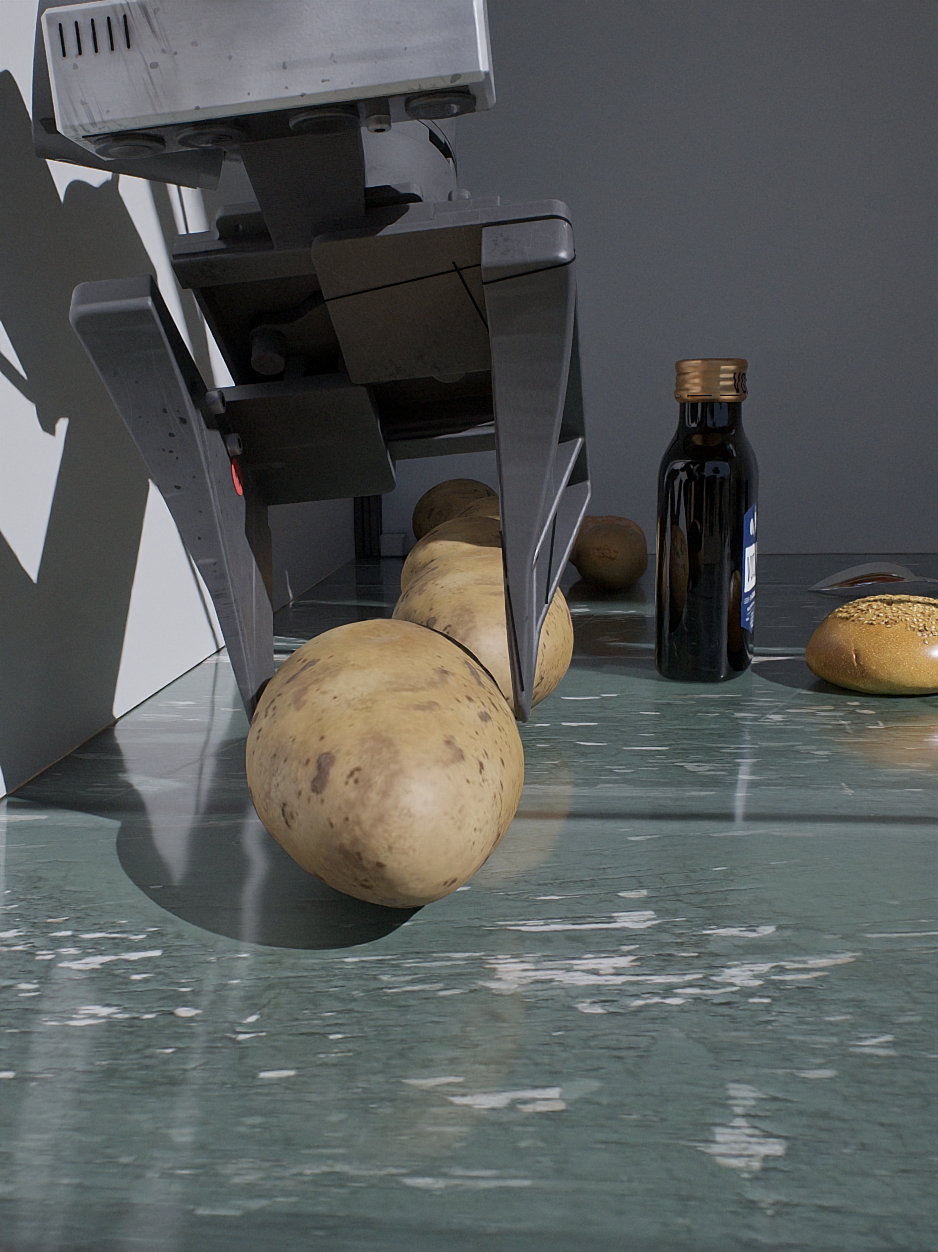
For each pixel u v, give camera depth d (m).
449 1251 0.178
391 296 0.296
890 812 0.365
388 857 0.253
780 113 0.918
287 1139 0.206
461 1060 0.230
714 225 0.937
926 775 0.400
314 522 0.839
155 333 0.286
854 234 0.929
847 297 0.938
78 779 0.407
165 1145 0.205
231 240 0.294
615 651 0.605
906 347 0.940
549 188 0.943
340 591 0.810
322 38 0.244
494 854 0.335
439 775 0.258
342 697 0.279
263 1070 0.228
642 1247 0.179
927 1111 0.212
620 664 0.575
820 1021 0.243
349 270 0.288
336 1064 0.229
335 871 0.262
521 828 0.355
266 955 0.275
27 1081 0.225
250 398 0.328
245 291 0.320
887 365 0.944
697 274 0.945
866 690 0.507
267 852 0.339
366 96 0.246
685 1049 0.233
